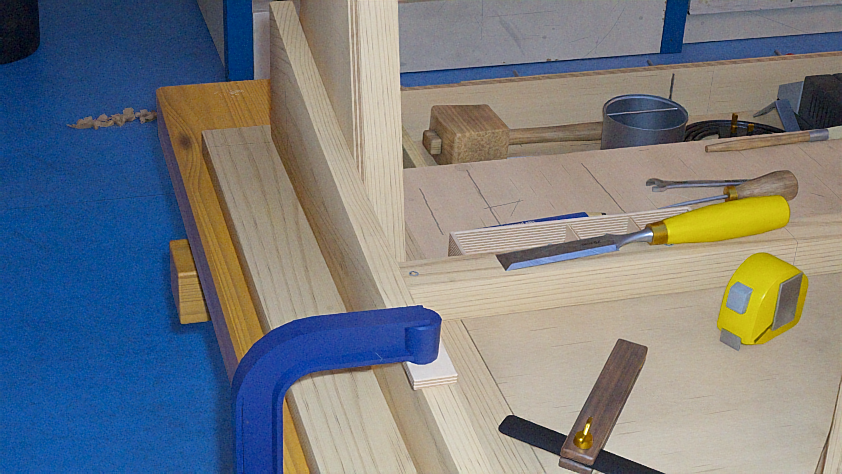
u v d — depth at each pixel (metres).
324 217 1.205
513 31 3.288
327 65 1.237
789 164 1.593
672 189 1.531
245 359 0.932
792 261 1.224
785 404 1.078
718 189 1.535
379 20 1.151
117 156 2.861
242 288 1.235
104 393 2.191
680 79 1.860
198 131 1.490
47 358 2.263
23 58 3.245
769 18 3.522
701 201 1.496
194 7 3.560
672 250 1.194
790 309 1.140
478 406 1.058
